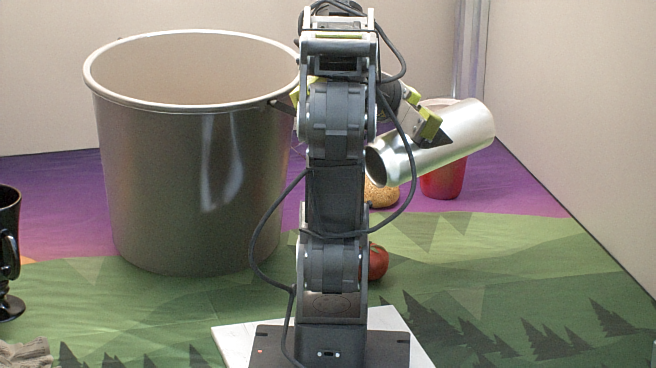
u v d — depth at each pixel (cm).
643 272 211.3
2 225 195.1
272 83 220.6
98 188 235.1
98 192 233.9
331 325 186.0
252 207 209.2
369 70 173.3
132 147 204.1
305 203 180.5
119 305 204.5
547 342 198.7
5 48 237.8
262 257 214.8
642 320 204.1
